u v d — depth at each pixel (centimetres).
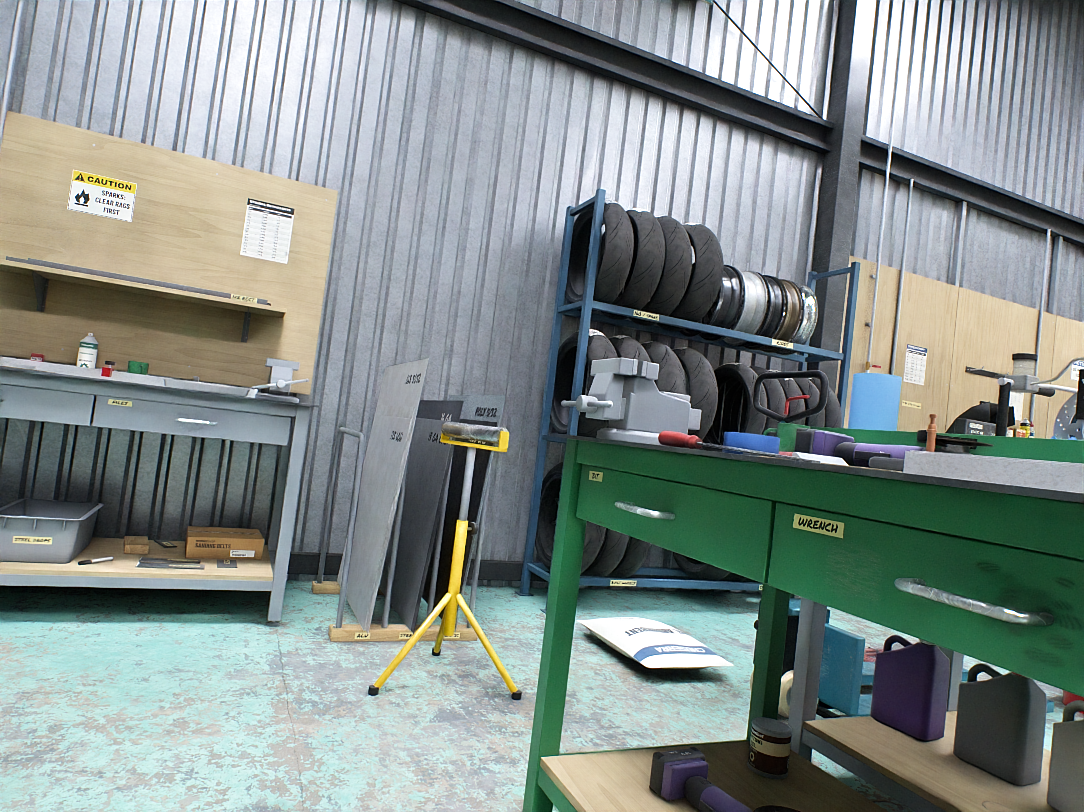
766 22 474.2
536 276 408.4
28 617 256.5
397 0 373.9
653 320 379.8
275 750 180.9
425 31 381.2
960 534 72.1
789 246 483.7
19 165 303.7
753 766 157.1
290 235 347.8
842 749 179.7
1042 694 169.3
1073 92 609.7
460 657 270.6
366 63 370.3
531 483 408.2
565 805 139.2
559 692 153.5
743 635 357.4
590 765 150.5
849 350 434.1
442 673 251.0
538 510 390.5
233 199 337.5
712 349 458.6
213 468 341.3
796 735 193.3
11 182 302.6
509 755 194.0
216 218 334.6
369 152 369.8
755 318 406.2
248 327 340.3
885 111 519.1
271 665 238.7
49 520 257.2
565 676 154.0
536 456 393.4
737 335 402.2
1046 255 581.1
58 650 229.1
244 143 347.2
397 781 172.9
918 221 536.4
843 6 495.3
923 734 187.3
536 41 399.3
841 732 187.2
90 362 304.3
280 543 280.1
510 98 401.1
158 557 288.0
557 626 153.2
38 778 155.5
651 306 383.3
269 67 349.9
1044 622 63.3
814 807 144.1
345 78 364.6
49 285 308.3
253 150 347.3
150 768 165.1
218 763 171.1
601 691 252.4
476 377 394.3
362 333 369.1
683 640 291.0
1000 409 197.3
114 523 324.9
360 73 369.8
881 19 516.7
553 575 156.4
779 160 479.6
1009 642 67.1
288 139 353.8
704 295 381.6
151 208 323.8
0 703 188.1
